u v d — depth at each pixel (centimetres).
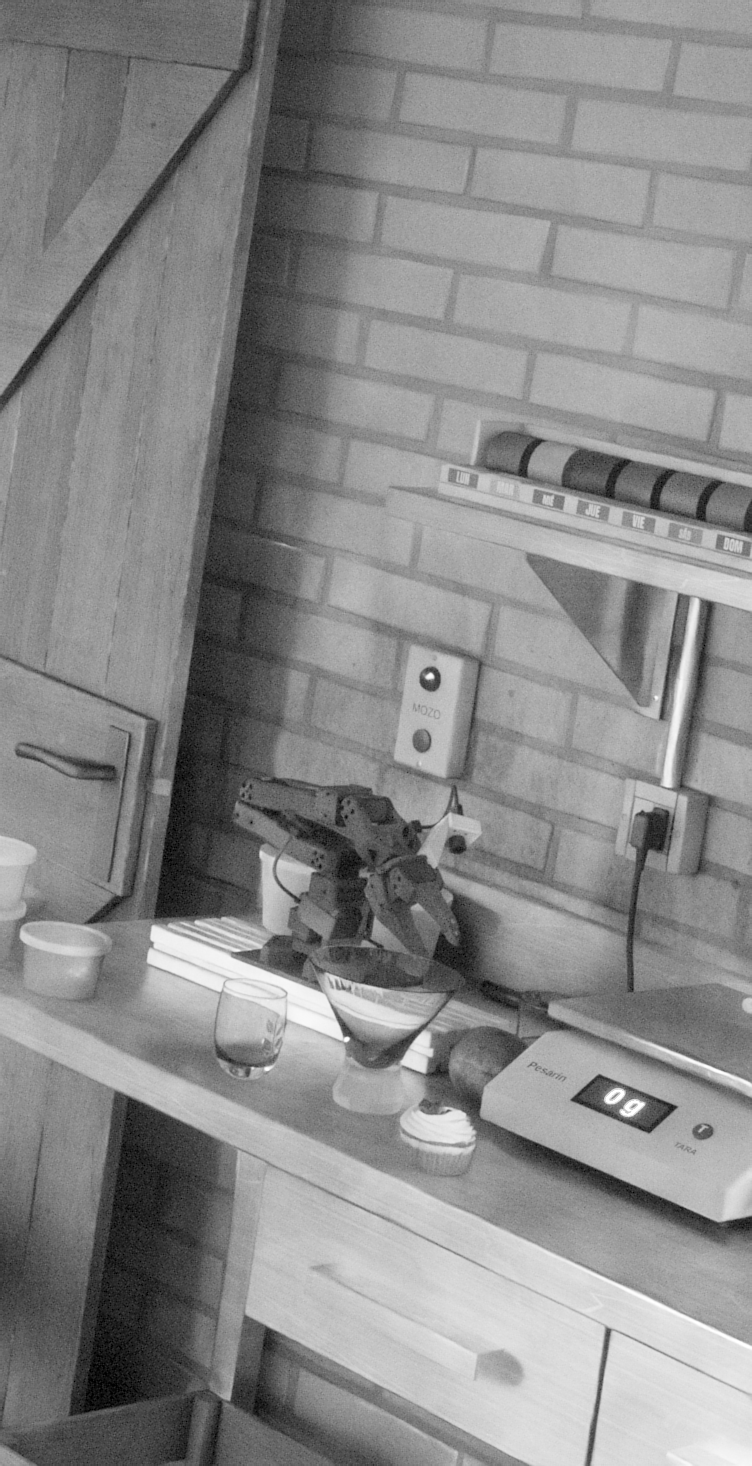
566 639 360.6
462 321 374.1
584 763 358.1
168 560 383.0
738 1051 307.4
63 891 392.8
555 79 365.8
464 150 374.9
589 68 362.3
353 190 387.5
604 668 356.5
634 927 351.9
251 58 376.8
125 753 383.5
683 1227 291.2
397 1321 291.1
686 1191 292.7
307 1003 337.5
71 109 406.3
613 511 327.0
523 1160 303.7
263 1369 388.5
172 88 386.3
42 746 398.3
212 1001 341.6
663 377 352.9
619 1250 282.9
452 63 377.2
